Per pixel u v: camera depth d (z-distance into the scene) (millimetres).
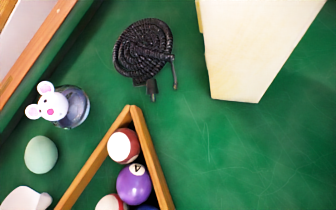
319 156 218
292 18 107
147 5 400
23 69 440
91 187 327
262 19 113
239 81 204
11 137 457
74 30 426
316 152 220
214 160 261
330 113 225
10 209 367
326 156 215
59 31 431
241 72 183
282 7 101
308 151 223
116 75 378
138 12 405
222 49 153
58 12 450
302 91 243
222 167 255
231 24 123
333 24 250
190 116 293
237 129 261
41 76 423
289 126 238
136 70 349
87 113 350
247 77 191
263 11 107
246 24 120
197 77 307
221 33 134
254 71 175
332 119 223
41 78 428
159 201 245
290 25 112
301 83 246
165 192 255
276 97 253
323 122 225
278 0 98
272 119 247
